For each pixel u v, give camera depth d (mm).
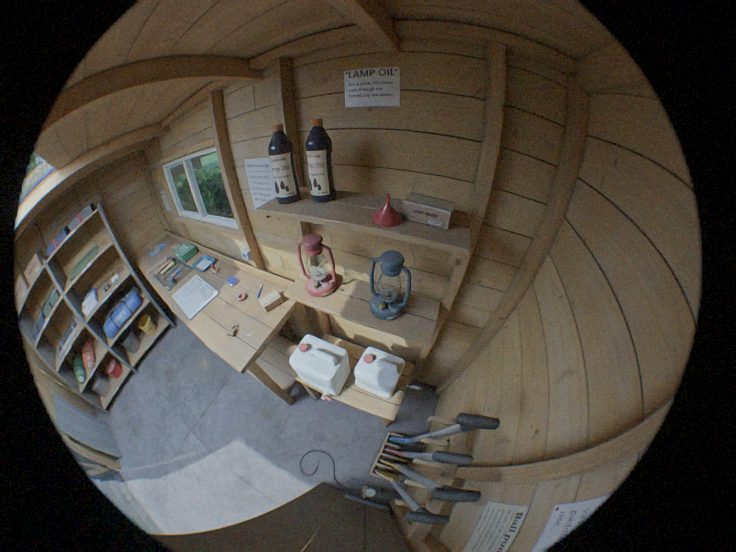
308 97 612
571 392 229
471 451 518
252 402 1424
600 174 237
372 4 202
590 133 236
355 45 431
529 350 496
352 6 181
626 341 125
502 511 147
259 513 623
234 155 915
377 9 225
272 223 1113
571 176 358
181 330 1934
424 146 589
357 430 1292
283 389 1368
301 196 707
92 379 710
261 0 154
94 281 1075
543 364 389
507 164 501
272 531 177
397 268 683
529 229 580
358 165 733
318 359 1002
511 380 531
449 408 1064
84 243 888
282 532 190
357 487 905
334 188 643
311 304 871
